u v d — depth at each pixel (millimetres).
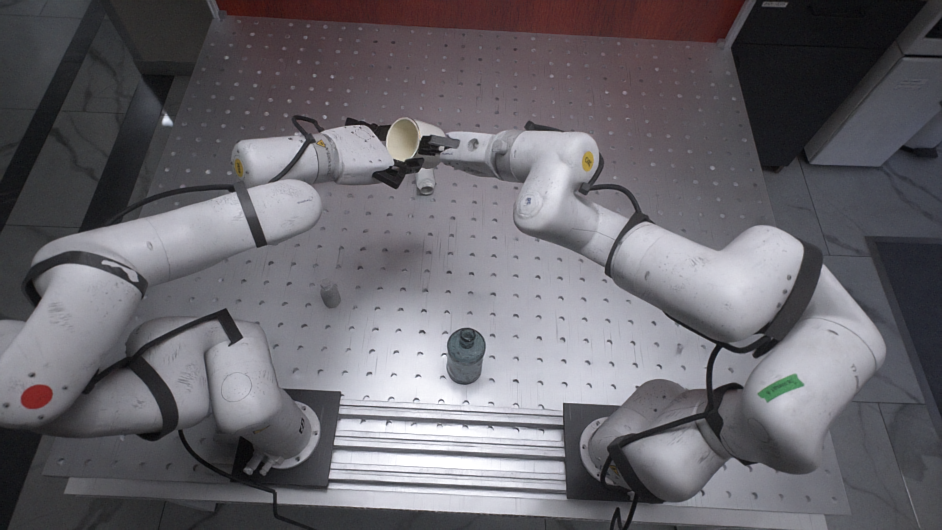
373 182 943
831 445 1161
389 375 1200
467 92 1591
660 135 1539
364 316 1262
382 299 1283
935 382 2080
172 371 758
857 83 2037
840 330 587
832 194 2474
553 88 1613
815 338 587
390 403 1142
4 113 2537
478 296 1294
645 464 720
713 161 1502
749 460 674
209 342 848
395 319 1261
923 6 1765
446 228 1377
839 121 2322
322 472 1070
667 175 1475
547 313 1279
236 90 1566
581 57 1672
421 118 1541
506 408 1144
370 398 1176
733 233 1397
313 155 848
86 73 2667
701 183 1467
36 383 569
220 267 1308
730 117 1578
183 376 763
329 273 1309
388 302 1280
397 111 1550
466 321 1264
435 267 1326
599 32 1704
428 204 1409
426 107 1560
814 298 604
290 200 760
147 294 1270
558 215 731
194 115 1519
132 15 2404
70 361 586
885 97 2157
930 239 2376
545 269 1333
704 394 738
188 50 2557
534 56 1668
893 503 1881
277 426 906
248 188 739
